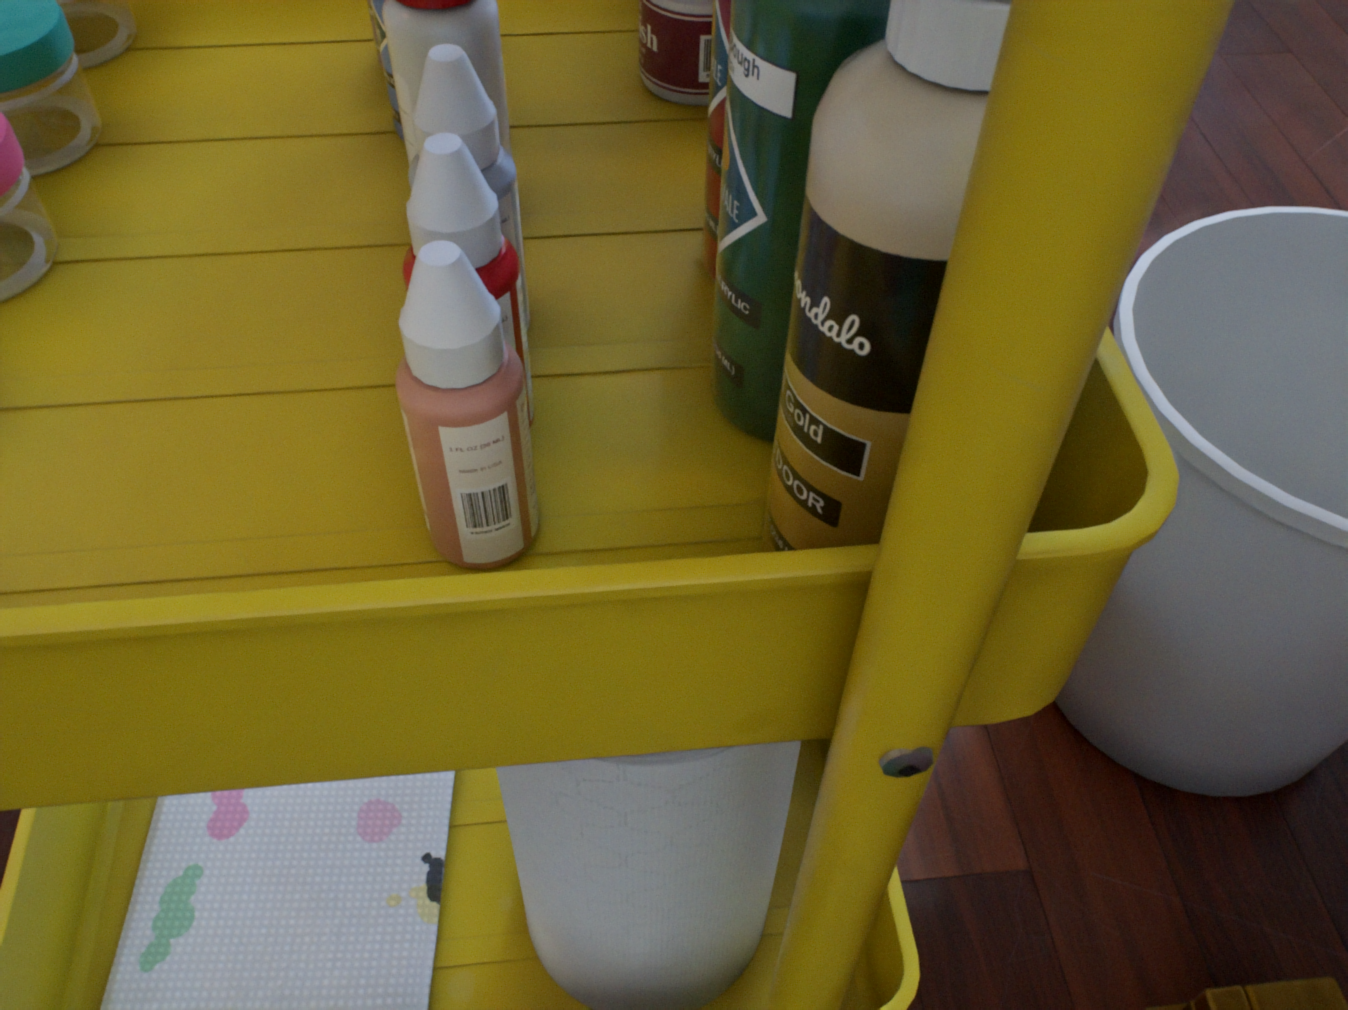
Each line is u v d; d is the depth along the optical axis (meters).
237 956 0.520
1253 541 0.553
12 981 0.465
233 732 0.243
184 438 0.331
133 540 0.307
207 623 0.209
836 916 0.293
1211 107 1.251
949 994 0.656
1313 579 0.549
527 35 0.477
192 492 0.318
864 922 0.299
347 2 0.492
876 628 0.207
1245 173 1.174
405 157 0.421
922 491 0.176
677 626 0.231
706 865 0.395
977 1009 0.652
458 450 0.266
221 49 0.466
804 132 0.256
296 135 0.427
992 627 0.243
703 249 0.378
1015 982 0.661
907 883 0.697
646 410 0.341
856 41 0.239
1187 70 0.121
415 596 0.212
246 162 0.417
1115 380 0.251
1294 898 0.695
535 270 0.381
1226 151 1.198
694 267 0.384
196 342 0.357
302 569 0.301
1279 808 0.733
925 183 0.193
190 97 0.443
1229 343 0.727
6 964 0.461
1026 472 0.168
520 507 0.291
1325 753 0.702
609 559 0.306
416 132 0.304
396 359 0.352
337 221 0.396
